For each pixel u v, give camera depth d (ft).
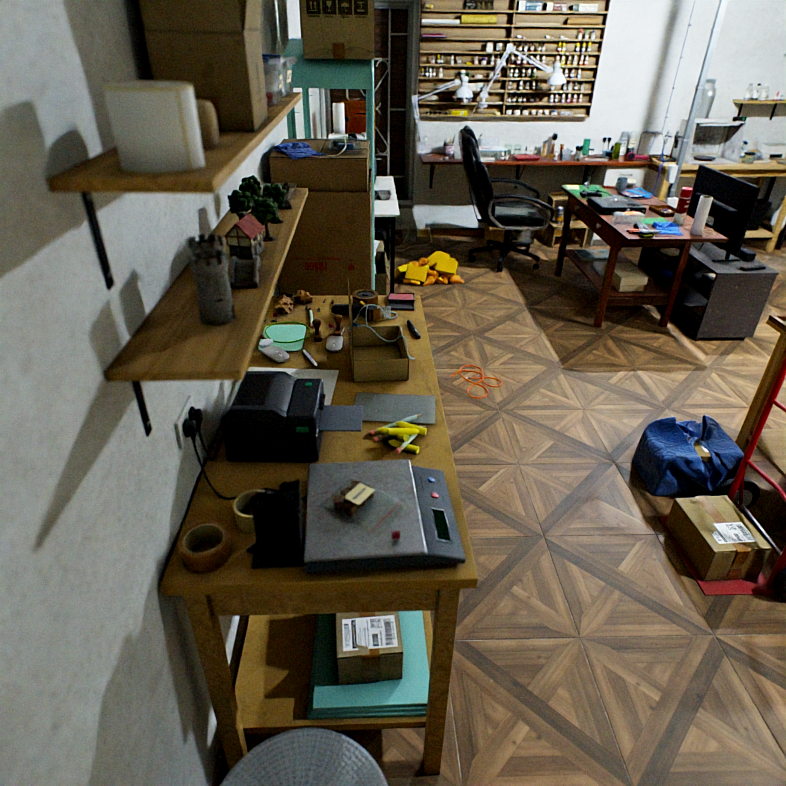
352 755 4.033
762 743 5.741
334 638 5.745
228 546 3.965
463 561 3.930
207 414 5.052
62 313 2.690
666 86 17.602
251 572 3.903
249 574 3.888
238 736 4.983
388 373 5.998
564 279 16.381
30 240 2.447
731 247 12.592
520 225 16.173
